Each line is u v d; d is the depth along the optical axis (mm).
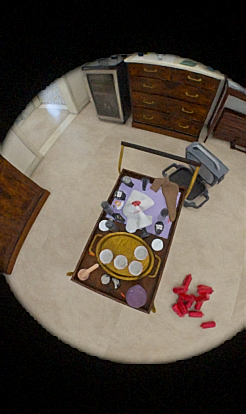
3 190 1013
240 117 1450
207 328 1066
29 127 2048
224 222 1455
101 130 1940
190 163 690
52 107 2218
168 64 1058
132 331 1110
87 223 1459
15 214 1208
